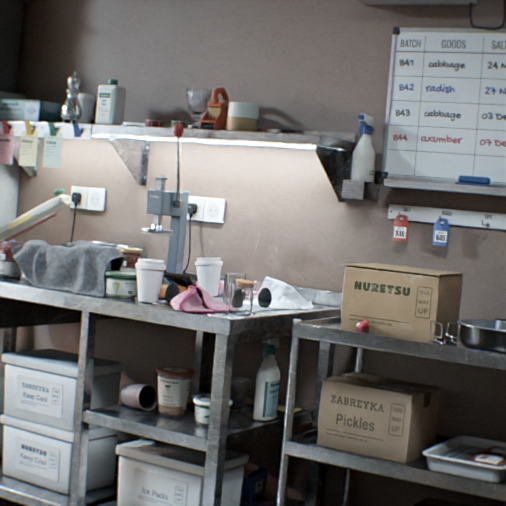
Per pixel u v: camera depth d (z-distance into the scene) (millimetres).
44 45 4294
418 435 3089
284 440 3117
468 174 3352
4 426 3585
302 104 3679
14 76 4329
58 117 4114
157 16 3999
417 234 3461
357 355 3492
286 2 3711
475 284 3358
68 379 3429
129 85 4066
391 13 3505
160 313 3101
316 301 3609
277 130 3726
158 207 3523
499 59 3296
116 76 4099
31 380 3505
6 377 3562
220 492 3046
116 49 4100
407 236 3479
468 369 3370
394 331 3077
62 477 3446
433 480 2874
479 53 3330
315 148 3405
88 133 3842
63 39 4241
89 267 3282
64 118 3952
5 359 3554
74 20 4212
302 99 3679
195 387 3822
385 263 3519
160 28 3992
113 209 4105
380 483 3527
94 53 4157
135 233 4050
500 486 2775
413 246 3468
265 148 3755
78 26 4201
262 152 3762
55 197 4259
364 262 3559
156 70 4000
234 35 3822
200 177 3897
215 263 3502
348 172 3586
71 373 3415
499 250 3317
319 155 3426
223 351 3003
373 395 3087
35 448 3506
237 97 3815
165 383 3276
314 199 3656
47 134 3943
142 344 4034
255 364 3777
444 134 3393
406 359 3480
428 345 2884
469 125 3349
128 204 4067
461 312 3382
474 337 2924
